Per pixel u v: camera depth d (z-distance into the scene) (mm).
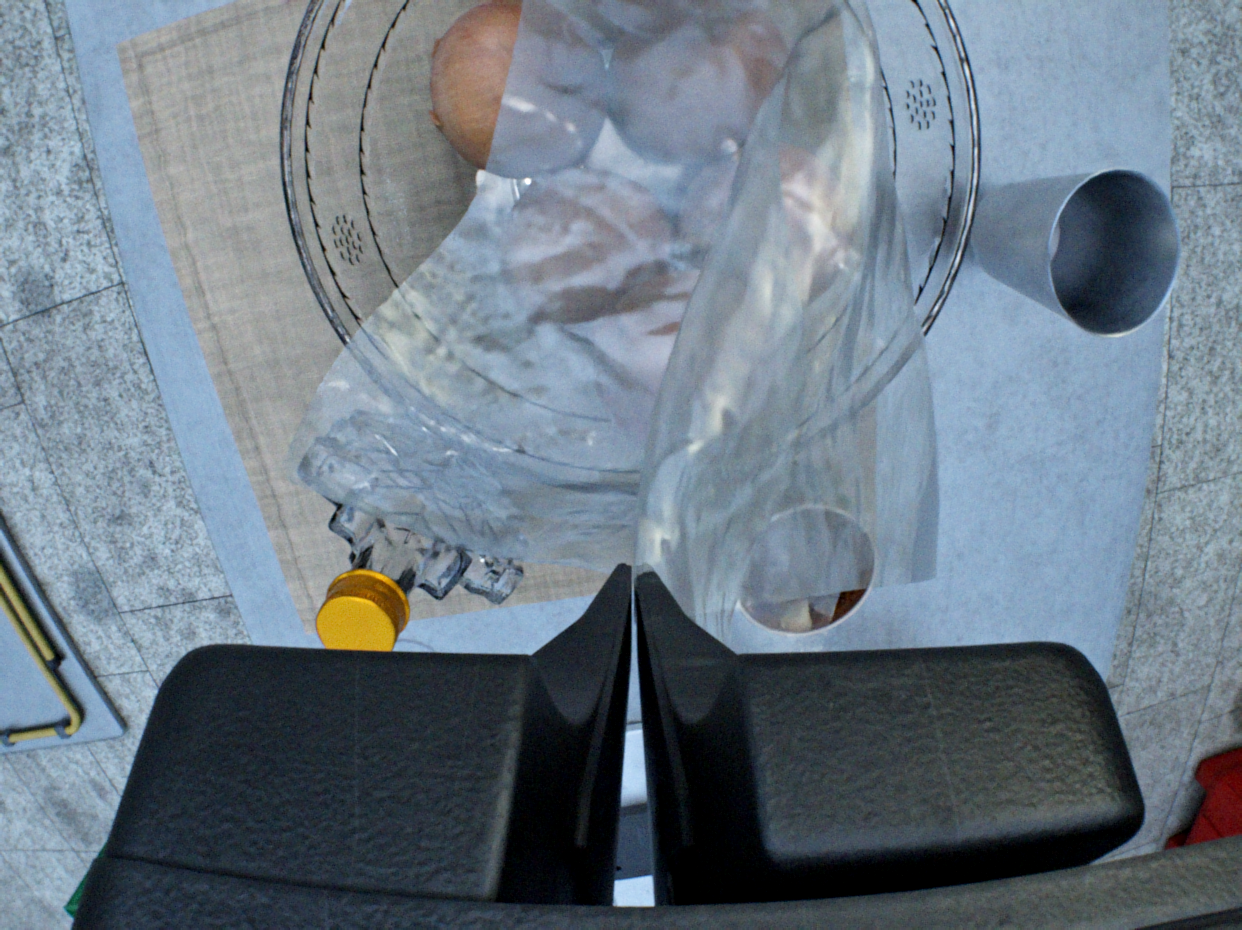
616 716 94
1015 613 455
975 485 417
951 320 378
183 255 351
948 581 443
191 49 311
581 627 103
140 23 304
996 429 404
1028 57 324
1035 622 459
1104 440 408
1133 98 330
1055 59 323
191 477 401
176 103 320
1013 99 332
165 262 353
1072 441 408
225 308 363
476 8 254
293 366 377
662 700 78
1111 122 335
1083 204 302
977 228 325
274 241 351
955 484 417
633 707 471
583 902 66
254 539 417
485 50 245
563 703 71
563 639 98
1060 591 450
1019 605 453
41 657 1314
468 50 247
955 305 375
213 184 338
